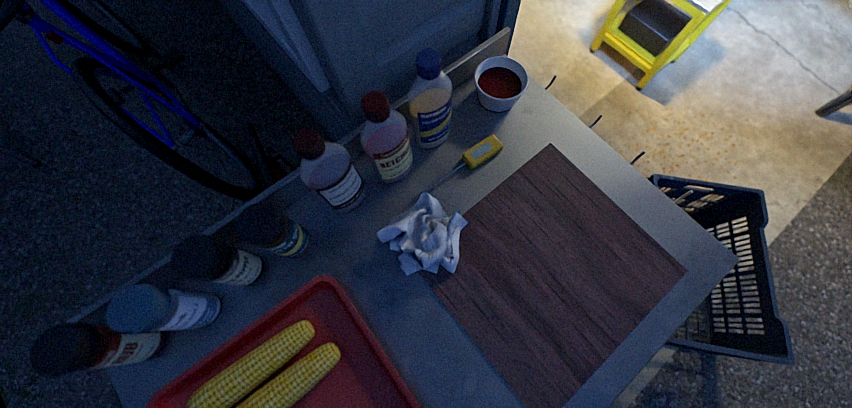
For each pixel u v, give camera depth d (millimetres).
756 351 1127
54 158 1597
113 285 1395
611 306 502
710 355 1299
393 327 495
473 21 639
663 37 1527
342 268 525
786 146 1616
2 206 1515
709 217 1427
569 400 461
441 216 552
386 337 490
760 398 1250
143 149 1614
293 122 1667
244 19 1205
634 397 1249
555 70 1778
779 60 1794
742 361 1292
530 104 631
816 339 1320
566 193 565
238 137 1638
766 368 1284
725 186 1219
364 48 491
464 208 559
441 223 510
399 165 524
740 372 1279
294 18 447
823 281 1396
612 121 1668
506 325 493
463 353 482
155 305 389
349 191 500
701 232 544
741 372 1279
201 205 1515
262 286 515
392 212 557
